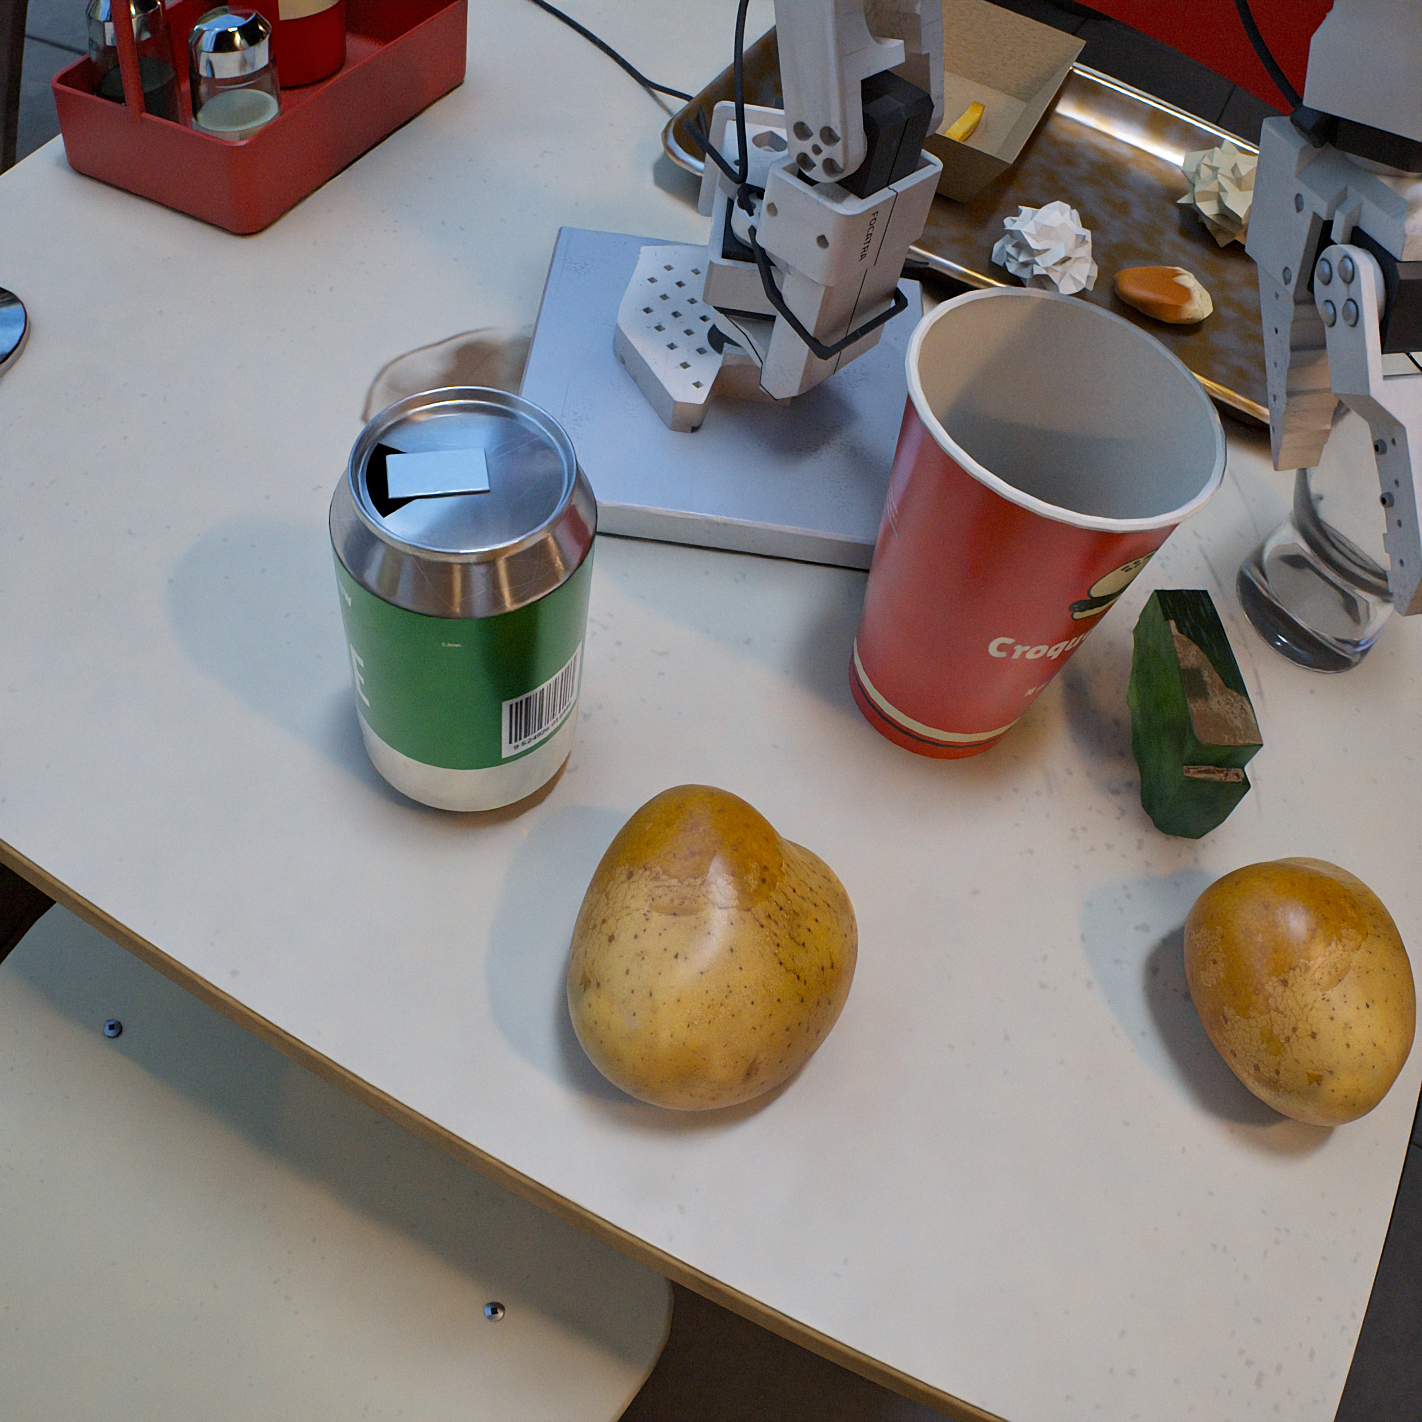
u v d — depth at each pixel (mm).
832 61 331
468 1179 602
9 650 394
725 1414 961
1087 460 382
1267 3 886
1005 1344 326
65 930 634
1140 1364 326
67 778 374
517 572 296
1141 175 640
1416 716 466
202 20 454
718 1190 339
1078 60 2208
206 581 419
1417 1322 1060
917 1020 373
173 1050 611
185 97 564
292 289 500
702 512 441
